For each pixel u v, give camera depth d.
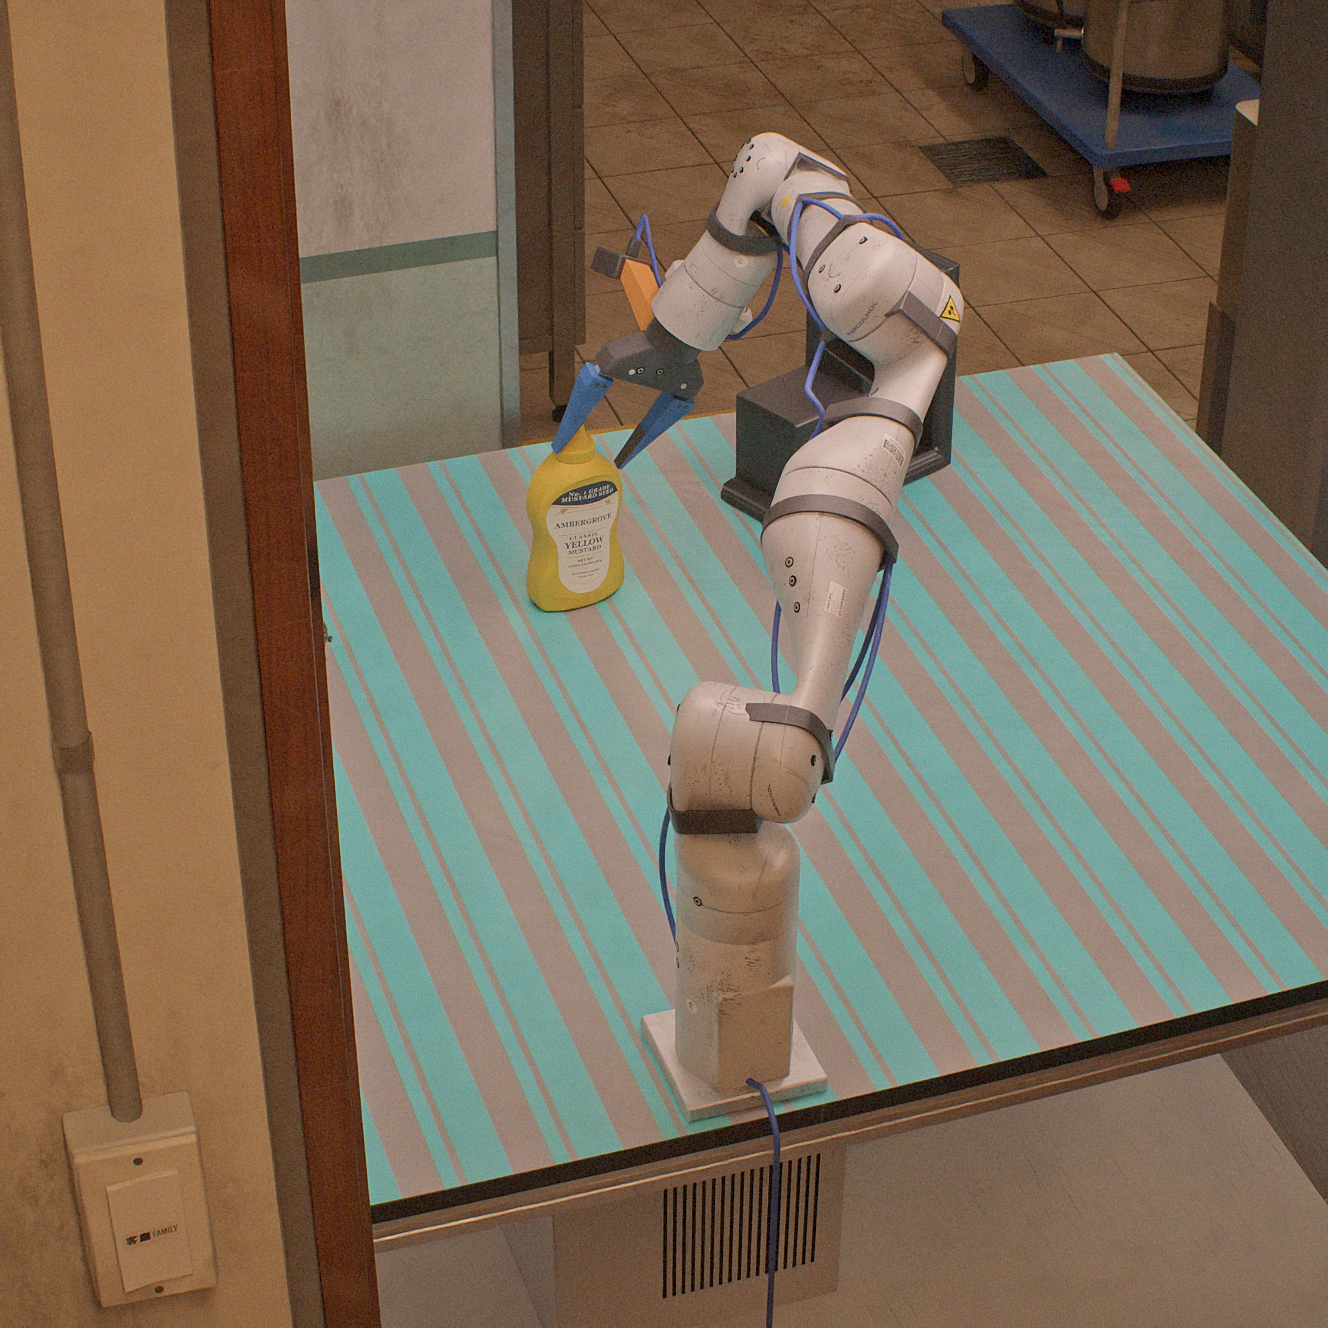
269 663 1.457
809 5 6.588
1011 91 6.171
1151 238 5.564
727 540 2.885
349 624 2.757
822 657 2.071
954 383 2.957
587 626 2.755
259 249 1.329
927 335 2.234
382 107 2.827
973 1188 3.080
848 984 2.323
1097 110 5.689
